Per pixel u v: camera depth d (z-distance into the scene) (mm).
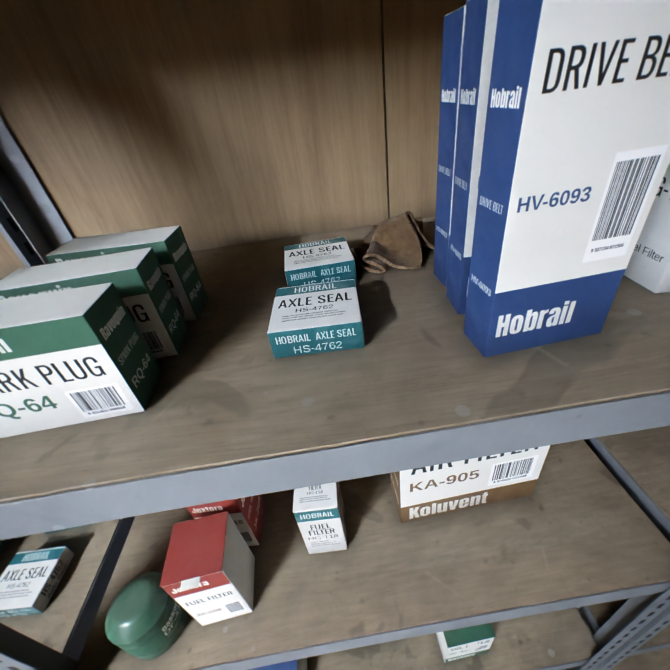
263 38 452
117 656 493
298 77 479
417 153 552
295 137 520
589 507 586
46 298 256
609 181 223
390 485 656
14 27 420
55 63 443
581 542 545
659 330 298
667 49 186
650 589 505
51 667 453
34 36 427
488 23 220
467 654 746
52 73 448
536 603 491
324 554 570
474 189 279
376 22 456
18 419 268
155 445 253
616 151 213
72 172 512
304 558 568
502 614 494
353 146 536
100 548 617
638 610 623
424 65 488
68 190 524
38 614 545
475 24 233
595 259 256
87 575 583
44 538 644
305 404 271
